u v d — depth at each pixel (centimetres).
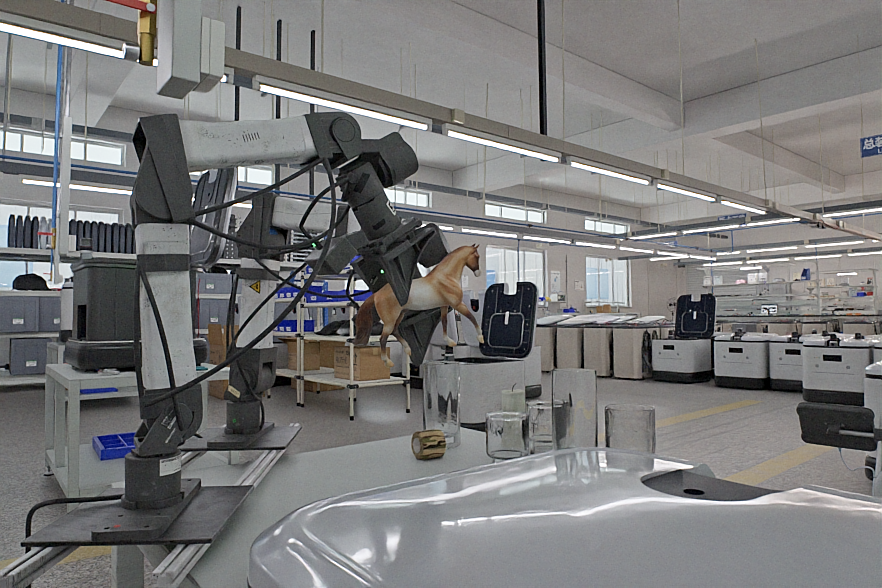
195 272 299.0
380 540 49.9
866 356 510.6
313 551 48.1
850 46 776.8
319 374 560.6
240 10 673.9
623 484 62.9
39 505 68.8
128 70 702.8
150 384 67.5
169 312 69.6
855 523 51.0
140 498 66.8
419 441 104.3
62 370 281.8
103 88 756.9
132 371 276.4
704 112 964.1
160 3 89.2
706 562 43.1
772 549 45.3
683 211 1873.4
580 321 844.2
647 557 44.0
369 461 103.9
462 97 968.7
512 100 983.5
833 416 244.1
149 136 67.1
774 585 39.8
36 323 665.5
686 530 49.2
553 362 863.2
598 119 1081.3
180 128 70.2
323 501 61.1
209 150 72.5
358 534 51.5
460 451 111.2
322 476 94.2
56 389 276.8
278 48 702.3
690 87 926.4
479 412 389.6
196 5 85.0
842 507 55.7
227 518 67.0
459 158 1348.8
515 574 42.2
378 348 512.9
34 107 914.3
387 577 43.4
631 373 749.9
